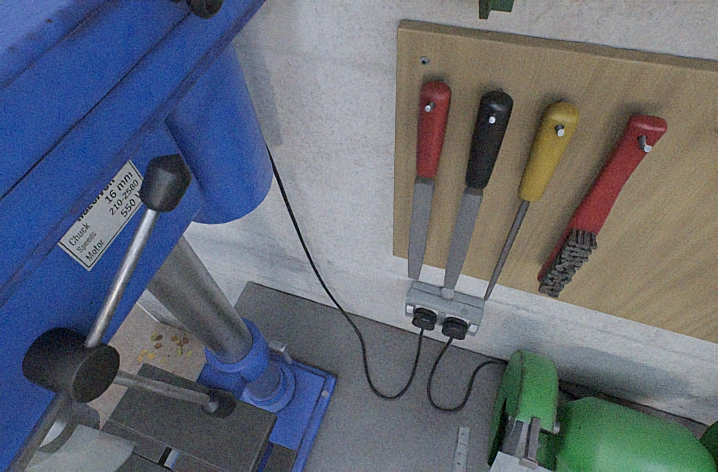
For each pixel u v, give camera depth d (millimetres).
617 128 422
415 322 839
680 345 714
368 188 668
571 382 981
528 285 693
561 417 764
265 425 652
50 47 224
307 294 1113
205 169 466
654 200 475
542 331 839
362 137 583
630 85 384
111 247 349
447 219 629
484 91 440
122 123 281
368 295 987
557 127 394
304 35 485
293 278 1060
